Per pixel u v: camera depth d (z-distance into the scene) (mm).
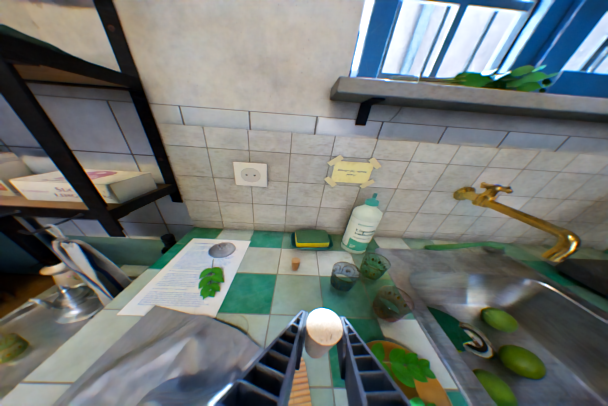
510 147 419
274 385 61
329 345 89
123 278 367
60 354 243
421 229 565
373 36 360
